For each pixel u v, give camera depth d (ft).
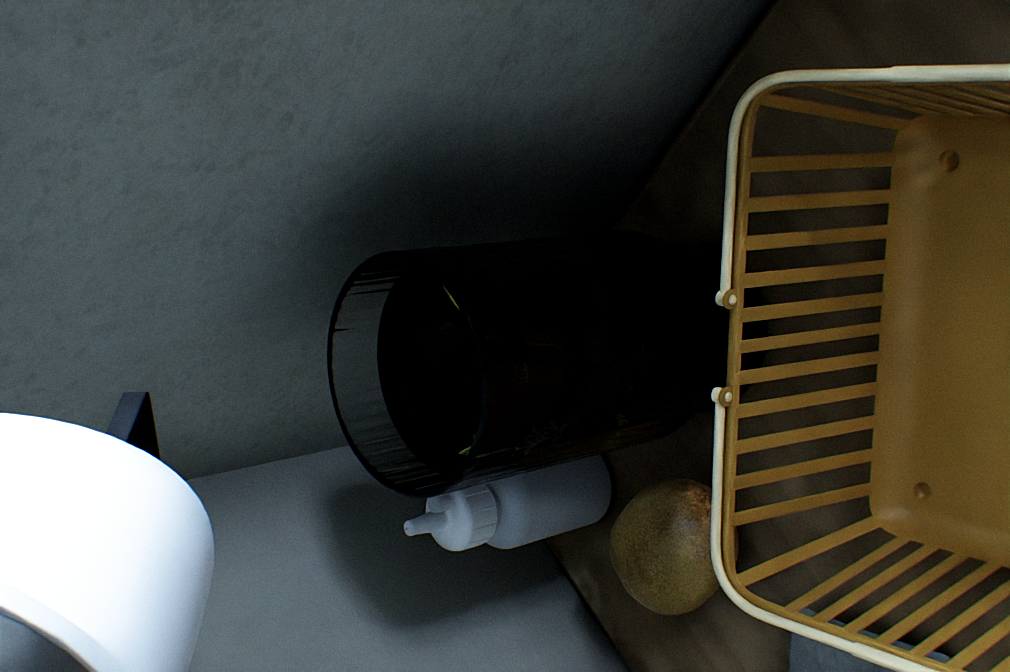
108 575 0.640
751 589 1.761
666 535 1.672
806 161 1.412
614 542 1.741
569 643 1.932
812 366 1.471
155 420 1.651
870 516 1.561
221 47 1.225
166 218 1.367
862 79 1.247
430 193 1.585
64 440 0.700
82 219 1.304
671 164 1.767
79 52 1.145
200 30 1.196
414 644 1.802
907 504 1.562
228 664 1.653
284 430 1.846
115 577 0.642
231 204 1.404
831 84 1.282
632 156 1.773
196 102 1.262
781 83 1.321
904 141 1.488
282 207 1.454
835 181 1.595
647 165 1.814
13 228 1.266
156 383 1.590
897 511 1.565
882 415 1.549
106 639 0.606
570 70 1.544
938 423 1.524
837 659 1.645
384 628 1.797
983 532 1.498
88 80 1.174
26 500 0.654
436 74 1.418
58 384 1.490
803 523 1.689
